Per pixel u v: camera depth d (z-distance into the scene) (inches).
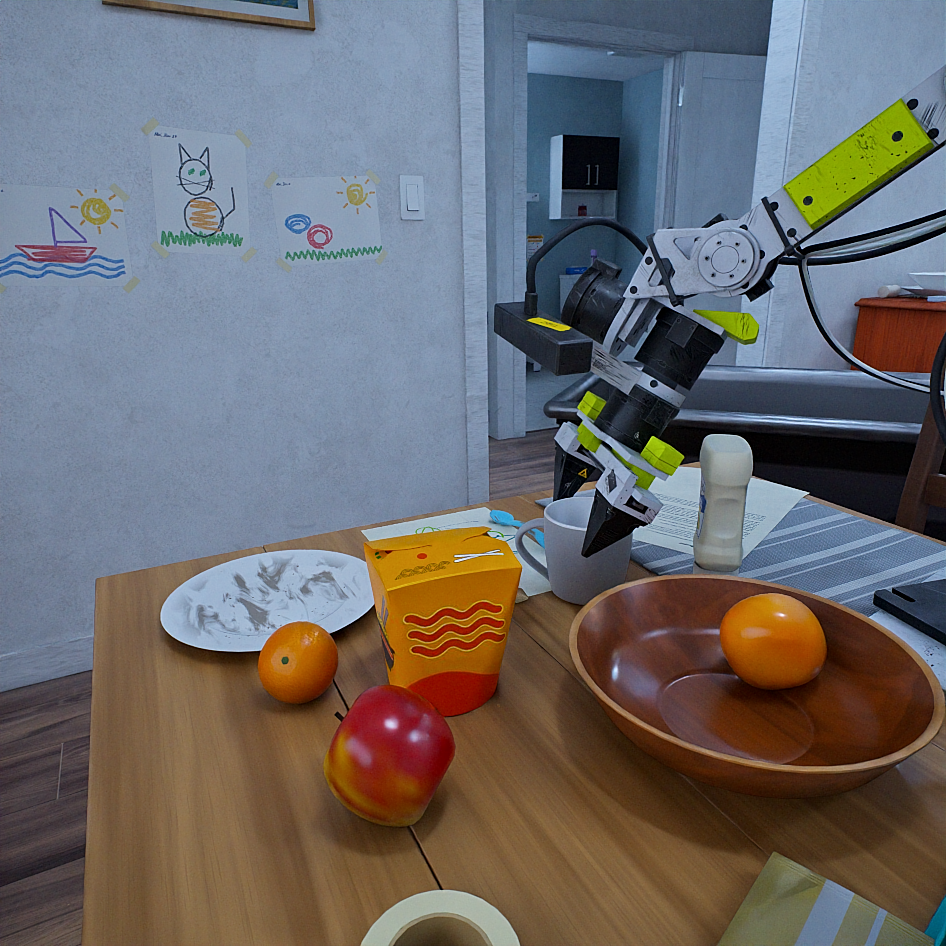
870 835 16.20
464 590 19.20
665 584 23.04
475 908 13.47
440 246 80.79
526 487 128.13
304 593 27.23
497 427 158.80
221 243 70.56
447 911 13.42
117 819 17.00
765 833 16.25
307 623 21.12
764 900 13.92
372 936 12.98
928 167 113.55
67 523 71.00
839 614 21.08
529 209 252.36
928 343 104.86
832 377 91.13
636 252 262.63
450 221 80.56
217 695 21.50
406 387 83.40
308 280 75.23
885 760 14.99
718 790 17.49
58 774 60.65
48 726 66.69
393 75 73.79
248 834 16.45
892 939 13.09
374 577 20.22
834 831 16.30
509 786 17.69
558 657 23.08
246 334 73.85
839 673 20.35
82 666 74.76
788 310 108.20
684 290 22.62
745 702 20.18
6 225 62.70
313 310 76.27
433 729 16.07
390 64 73.39
